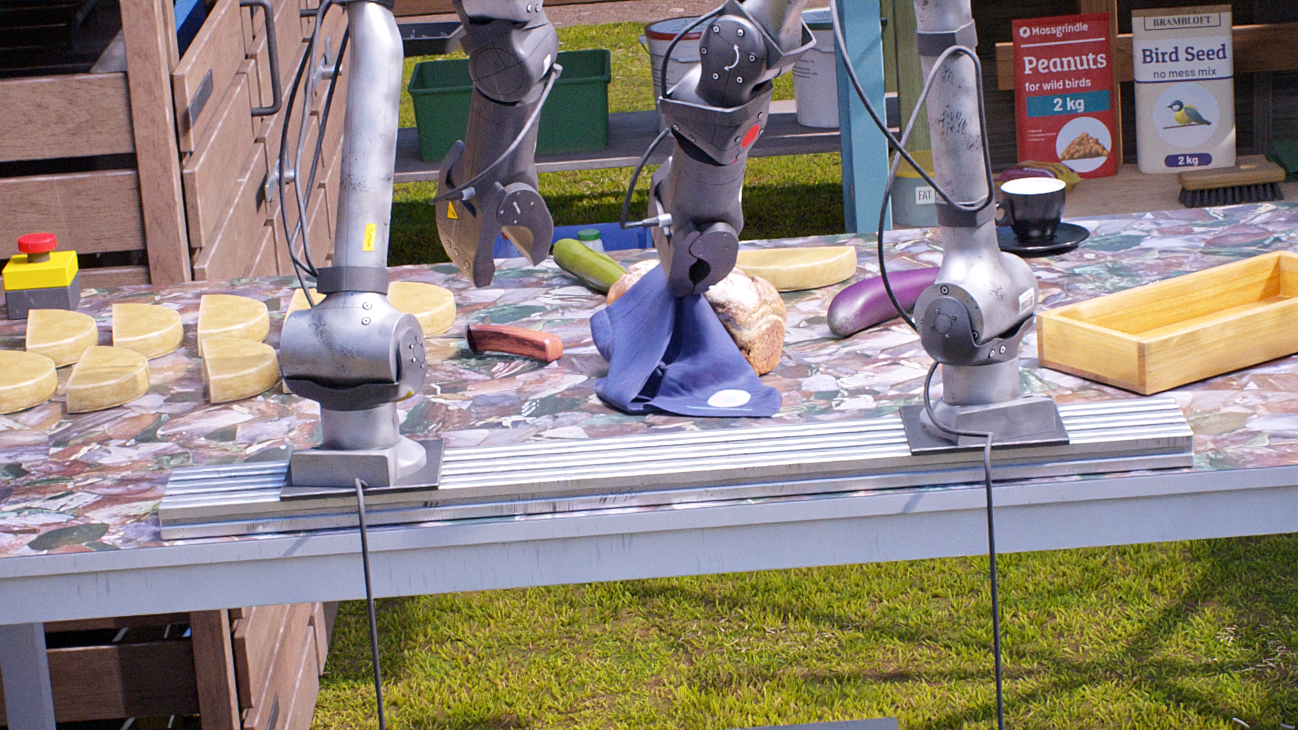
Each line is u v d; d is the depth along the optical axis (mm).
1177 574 5328
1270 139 7553
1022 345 3534
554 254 3908
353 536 3128
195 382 3621
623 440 3225
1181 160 6846
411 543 3130
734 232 3342
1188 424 3250
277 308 3878
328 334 3127
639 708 4983
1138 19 6821
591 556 3145
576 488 3131
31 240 3911
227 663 4255
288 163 4821
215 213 4279
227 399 3541
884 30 7441
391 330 3110
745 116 3190
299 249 5167
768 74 3179
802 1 3152
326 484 3135
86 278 4143
